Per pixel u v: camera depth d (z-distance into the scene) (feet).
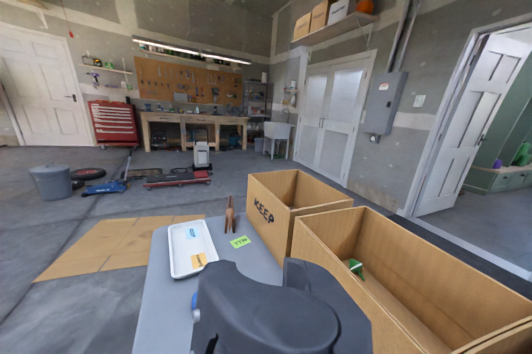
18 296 4.697
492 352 1.193
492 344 1.159
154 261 2.425
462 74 7.217
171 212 7.805
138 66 15.340
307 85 14.226
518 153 12.825
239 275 0.421
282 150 18.000
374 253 2.368
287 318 0.299
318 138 13.451
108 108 14.101
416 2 8.150
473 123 8.453
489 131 11.907
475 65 7.164
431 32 7.723
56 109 14.552
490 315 1.590
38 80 13.884
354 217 2.417
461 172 9.584
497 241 7.926
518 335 1.264
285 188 3.623
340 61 11.376
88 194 8.764
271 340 0.259
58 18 13.448
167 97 16.609
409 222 8.469
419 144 8.117
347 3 9.498
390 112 8.690
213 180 11.101
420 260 1.936
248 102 18.138
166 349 1.654
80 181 9.303
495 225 9.042
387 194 9.386
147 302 1.977
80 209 7.699
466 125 8.364
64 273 5.158
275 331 0.274
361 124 10.392
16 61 13.415
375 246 2.349
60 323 4.186
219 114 17.423
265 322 0.289
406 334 1.116
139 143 16.561
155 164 12.892
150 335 1.736
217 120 16.708
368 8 9.014
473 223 8.996
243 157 16.100
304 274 0.478
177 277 2.147
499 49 7.421
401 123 8.662
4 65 13.298
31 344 3.924
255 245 2.782
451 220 9.039
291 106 15.503
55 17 13.400
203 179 11.131
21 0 12.535
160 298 2.014
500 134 11.597
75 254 5.694
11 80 13.539
